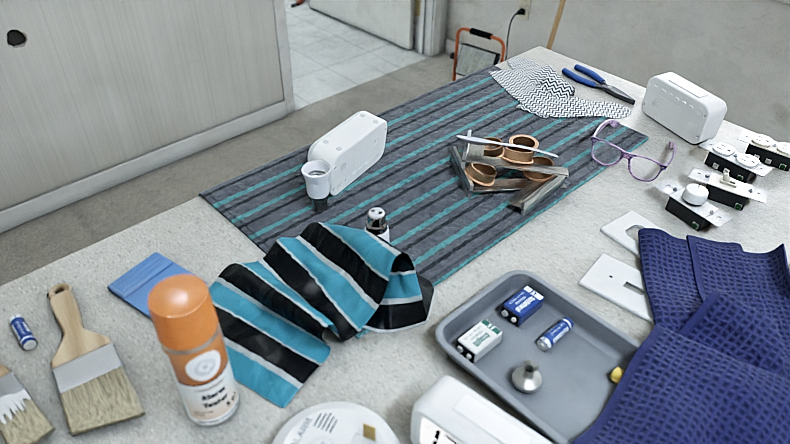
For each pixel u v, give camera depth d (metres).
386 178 0.879
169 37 2.238
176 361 0.503
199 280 0.498
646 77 2.557
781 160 0.916
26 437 0.541
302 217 0.807
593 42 2.676
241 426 0.570
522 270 0.701
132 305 0.679
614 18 2.550
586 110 1.042
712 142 0.934
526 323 0.670
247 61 2.528
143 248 0.760
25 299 0.689
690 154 0.952
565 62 1.207
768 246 0.782
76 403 0.565
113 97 2.201
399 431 0.569
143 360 0.627
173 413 0.579
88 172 2.276
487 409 0.502
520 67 1.179
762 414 0.550
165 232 0.785
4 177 2.066
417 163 0.910
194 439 0.558
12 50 1.890
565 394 0.599
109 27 2.068
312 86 3.048
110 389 0.578
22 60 1.926
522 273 0.698
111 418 0.558
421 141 0.958
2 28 1.840
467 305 0.658
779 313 0.687
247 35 2.466
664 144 0.973
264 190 0.852
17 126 2.015
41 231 2.153
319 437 0.522
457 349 0.631
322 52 3.367
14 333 0.650
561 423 0.573
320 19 3.747
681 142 0.979
